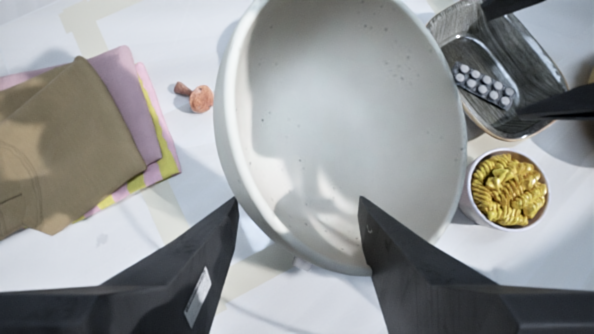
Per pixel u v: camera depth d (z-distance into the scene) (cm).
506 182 35.3
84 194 37.1
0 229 37.4
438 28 40.8
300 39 14.4
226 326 36.8
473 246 39.0
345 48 15.6
